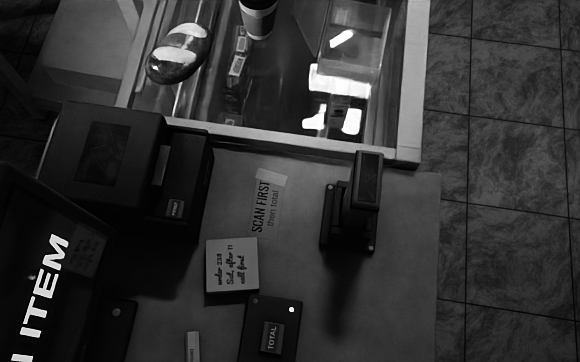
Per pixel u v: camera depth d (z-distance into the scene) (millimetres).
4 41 2012
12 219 502
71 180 685
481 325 1662
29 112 1836
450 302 1685
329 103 1071
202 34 853
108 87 1736
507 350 1636
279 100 1370
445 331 1653
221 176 841
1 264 493
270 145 851
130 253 795
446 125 1911
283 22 1457
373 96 1378
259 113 1355
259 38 891
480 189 1824
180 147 747
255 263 770
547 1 2112
